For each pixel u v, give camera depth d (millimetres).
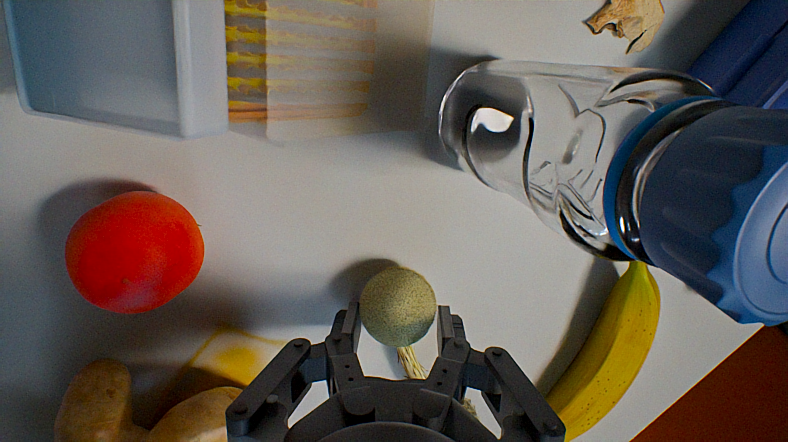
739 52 255
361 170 253
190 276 211
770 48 239
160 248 194
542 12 251
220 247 247
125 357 253
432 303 256
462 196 275
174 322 254
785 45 234
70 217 223
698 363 380
